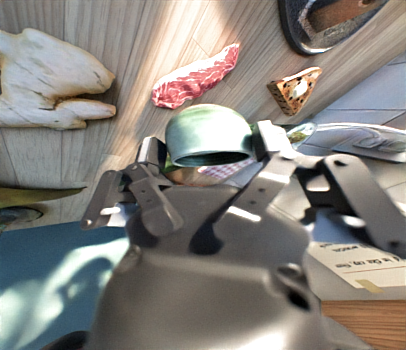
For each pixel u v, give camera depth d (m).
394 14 0.174
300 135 0.186
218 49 0.133
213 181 0.458
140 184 0.059
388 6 0.162
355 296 0.235
